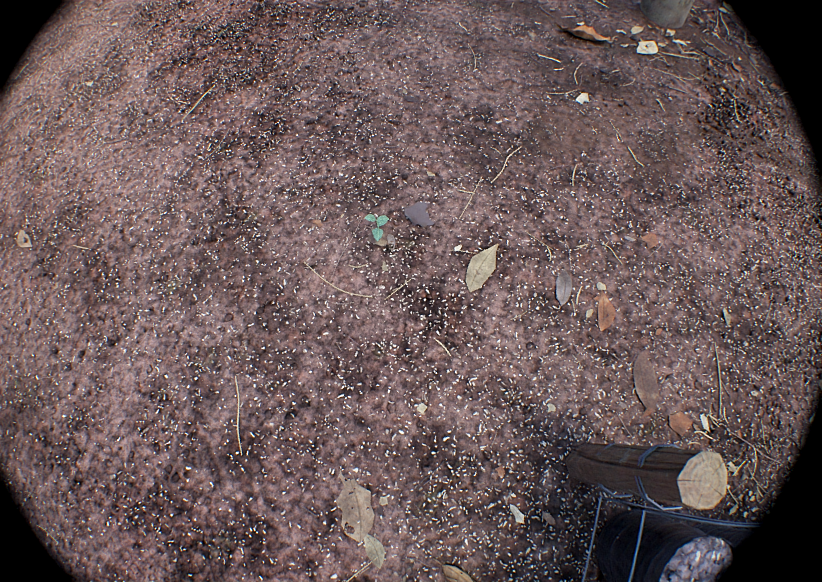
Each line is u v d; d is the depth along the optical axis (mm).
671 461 241
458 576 367
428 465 409
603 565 330
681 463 230
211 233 530
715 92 603
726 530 302
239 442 424
